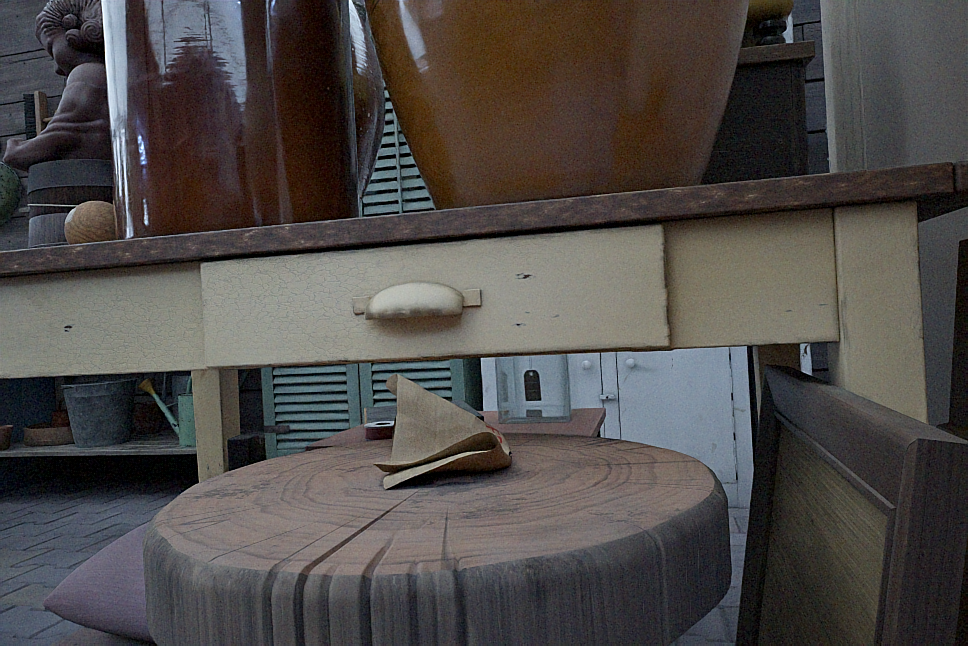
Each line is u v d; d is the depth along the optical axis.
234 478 0.532
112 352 0.696
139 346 0.689
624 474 0.472
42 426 3.283
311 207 0.720
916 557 0.325
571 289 0.582
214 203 0.678
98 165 0.877
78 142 0.881
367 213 2.710
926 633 0.325
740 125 0.932
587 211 0.572
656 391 2.363
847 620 0.444
